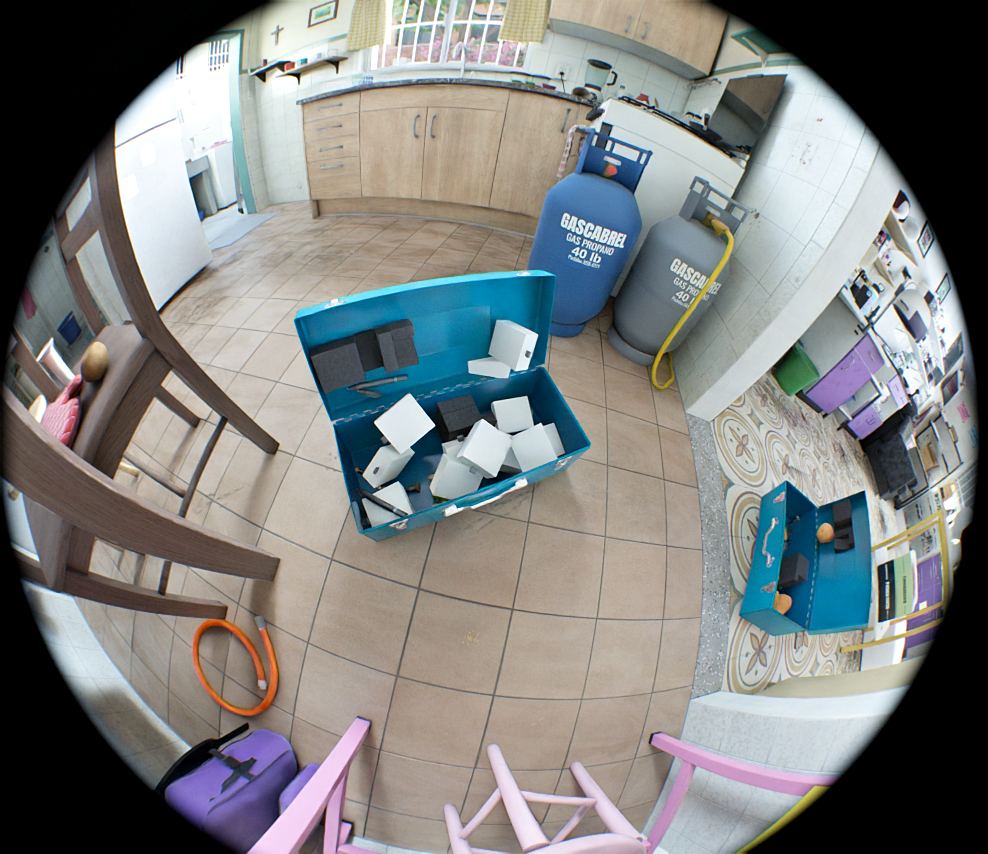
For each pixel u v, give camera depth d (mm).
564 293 796
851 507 448
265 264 1061
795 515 685
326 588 493
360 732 304
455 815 224
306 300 923
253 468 584
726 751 215
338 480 616
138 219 369
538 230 730
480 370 633
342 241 1210
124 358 179
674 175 584
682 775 214
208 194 1462
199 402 636
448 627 500
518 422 702
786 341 527
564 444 696
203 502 505
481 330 591
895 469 807
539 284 570
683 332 798
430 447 685
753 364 643
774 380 1271
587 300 806
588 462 741
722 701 353
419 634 483
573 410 821
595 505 682
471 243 1304
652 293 738
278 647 399
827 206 199
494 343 601
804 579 484
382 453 536
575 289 774
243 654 362
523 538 618
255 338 796
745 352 624
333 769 174
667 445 817
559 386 860
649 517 684
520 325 624
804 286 376
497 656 480
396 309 479
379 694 400
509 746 370
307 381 737
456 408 621
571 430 651
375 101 735
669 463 783
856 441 1372
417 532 591
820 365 1032
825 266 296
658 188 650
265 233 1287
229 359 735
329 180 1159
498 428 701
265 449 583
